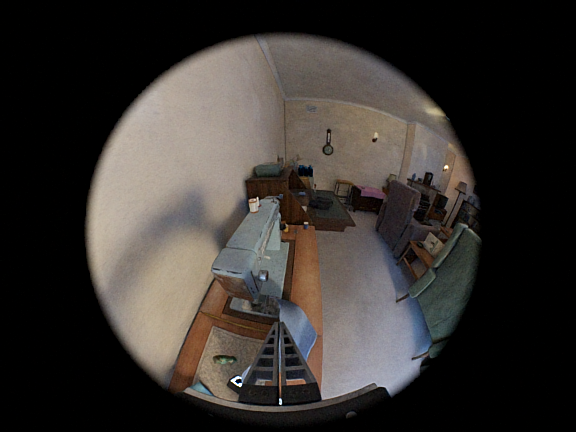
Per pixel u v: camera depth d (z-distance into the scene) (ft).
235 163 1.980
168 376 0.383
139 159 0.456
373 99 3.749
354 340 2.321
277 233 1.700
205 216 1.410
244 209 2.607
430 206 6.713
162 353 0.485
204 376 0.528
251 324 1.078
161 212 0.774
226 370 0.636
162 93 0.346
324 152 7.687
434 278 1.717
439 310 1.240
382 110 4.646
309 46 1.183
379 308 2.934
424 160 5.155
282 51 1.498
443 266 1.481
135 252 0.525
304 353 0.805
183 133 0.790
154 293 0.648
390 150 6.426
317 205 3.275
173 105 0.523
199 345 0.794
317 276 1.583
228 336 0.935
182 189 0.986
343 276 4.205
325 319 2.995
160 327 0.598
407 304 2.709
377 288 3.557
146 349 0.354
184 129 0.781
